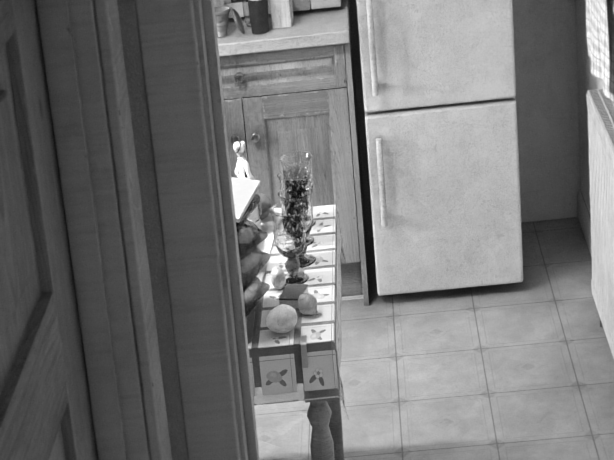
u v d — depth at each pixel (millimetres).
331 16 5560
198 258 1898
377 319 5625
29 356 1525
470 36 5385
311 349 3706
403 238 5617
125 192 1737
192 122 1845
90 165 1722
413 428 4913
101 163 1721
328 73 5475
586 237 6007
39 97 1648
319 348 3705
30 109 1602
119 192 1738
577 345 5285
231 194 1927
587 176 5975
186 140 1852
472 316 5564
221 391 1952
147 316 1798
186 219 1883
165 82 1831
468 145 5505
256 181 3812
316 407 3785
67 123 1695
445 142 5504
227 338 1933
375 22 5377
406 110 5489
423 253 5633
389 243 5624
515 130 5486
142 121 1863
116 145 1721
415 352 5367
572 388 5029
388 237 5618
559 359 5211
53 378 1624
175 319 1923
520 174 6199
